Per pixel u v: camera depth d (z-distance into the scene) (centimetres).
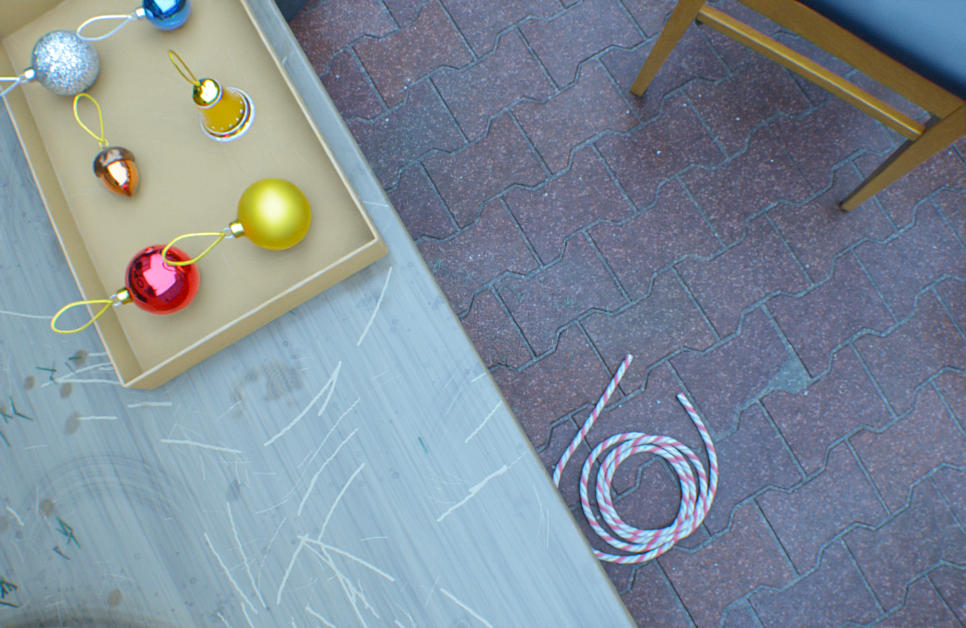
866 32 81.2
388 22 134.4
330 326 38.7
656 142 126.4
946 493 112.9
